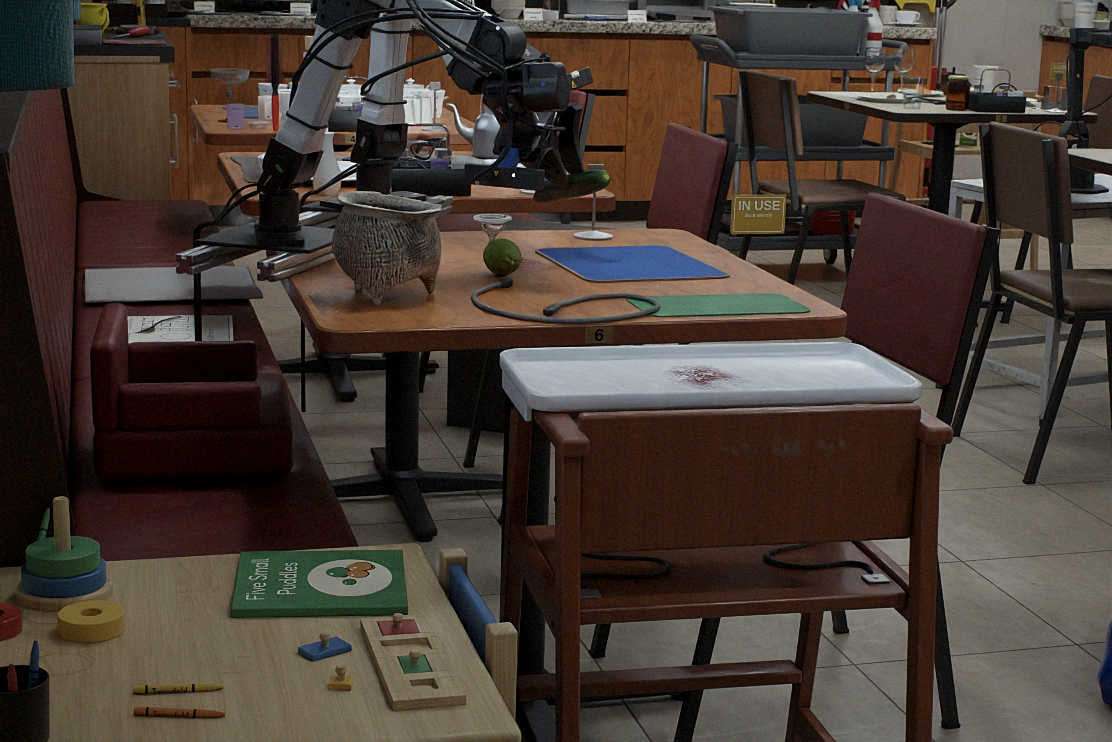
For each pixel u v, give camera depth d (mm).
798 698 2455
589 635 3209
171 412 2509
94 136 5229
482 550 3637
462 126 4047
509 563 2271
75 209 4850
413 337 2282
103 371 2476
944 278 2747
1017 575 3581
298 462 2685
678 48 7781
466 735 1681
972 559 3669
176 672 1800
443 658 1830
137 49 5196
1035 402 4972
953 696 2847
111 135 5241
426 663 1816
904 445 2015
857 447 2003
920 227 2837
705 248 2947
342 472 4134
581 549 1963
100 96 5205
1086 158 4471
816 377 2177
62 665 1807
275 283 6326
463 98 7586
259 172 3689
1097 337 5342
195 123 4801
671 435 1952
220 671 1806
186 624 1925
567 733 1959
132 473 2521
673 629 3248
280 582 2029
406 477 3898
